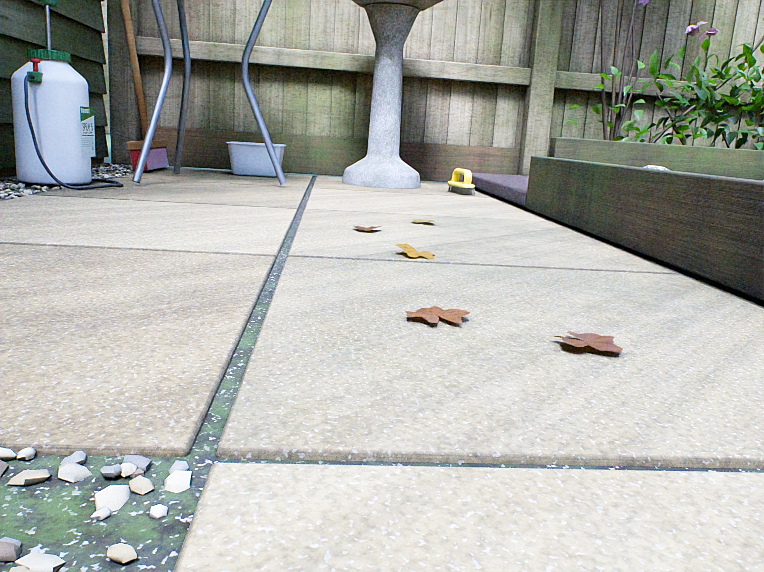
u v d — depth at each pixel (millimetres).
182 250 955
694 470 396
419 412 440
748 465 402
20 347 516
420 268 926
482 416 440
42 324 576
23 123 1655
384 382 489
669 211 1089
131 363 497
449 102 2794
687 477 376
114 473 340
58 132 1670
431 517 320
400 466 368
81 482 341
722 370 566
